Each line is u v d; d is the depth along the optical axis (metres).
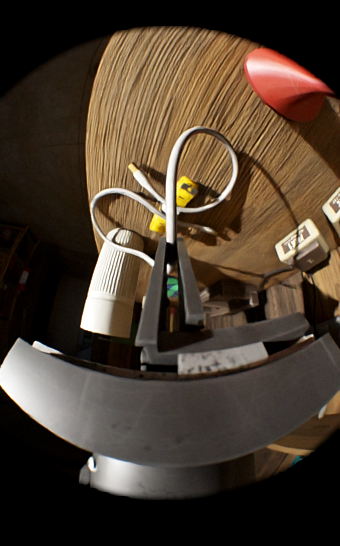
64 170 0.803
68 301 2.683
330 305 0.196
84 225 1.442
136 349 1.531
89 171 0.140
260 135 0.084
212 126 0.091
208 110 0.075
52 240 1.705
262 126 0.073
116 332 0.164
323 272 0.244
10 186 0.716
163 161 0.134
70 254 2.064
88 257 2.116
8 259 0.997
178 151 0.072
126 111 0.078
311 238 0.153
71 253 2.033
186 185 0.141
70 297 2.744
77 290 2.888
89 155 0.119
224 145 0.108
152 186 0.150
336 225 0.108
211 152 0.118
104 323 0.160
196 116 0.083
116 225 0.234
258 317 0.484
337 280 0.188
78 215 1.296
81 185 0.973
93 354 1.323
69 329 2.402
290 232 0.202
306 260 0.185
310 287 0.285
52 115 0.326
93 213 0.197
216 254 0.294
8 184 0.679
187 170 0.143
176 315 1.440
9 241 1.426
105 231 0.249
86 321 0.160
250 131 0.084
